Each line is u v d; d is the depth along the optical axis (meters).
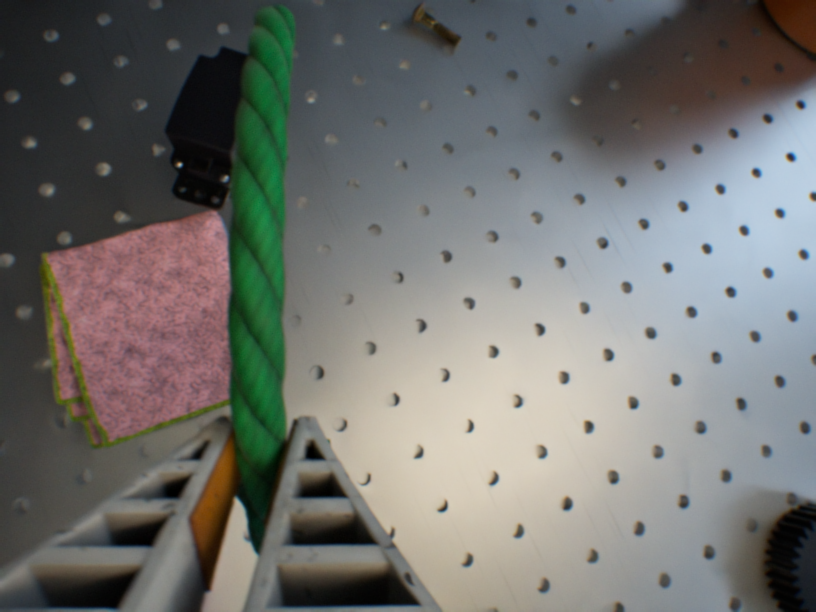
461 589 0.437
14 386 0.425
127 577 0.077
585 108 0.544
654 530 0.466
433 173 0.508
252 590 0.071
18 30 0.485
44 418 0.423
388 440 0.453
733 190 0.547
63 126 0.472
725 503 0.479
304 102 0.506
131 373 0.415
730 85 0.573
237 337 0.099
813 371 0.517
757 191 0.550
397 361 0.468
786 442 0.498
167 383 0.417
